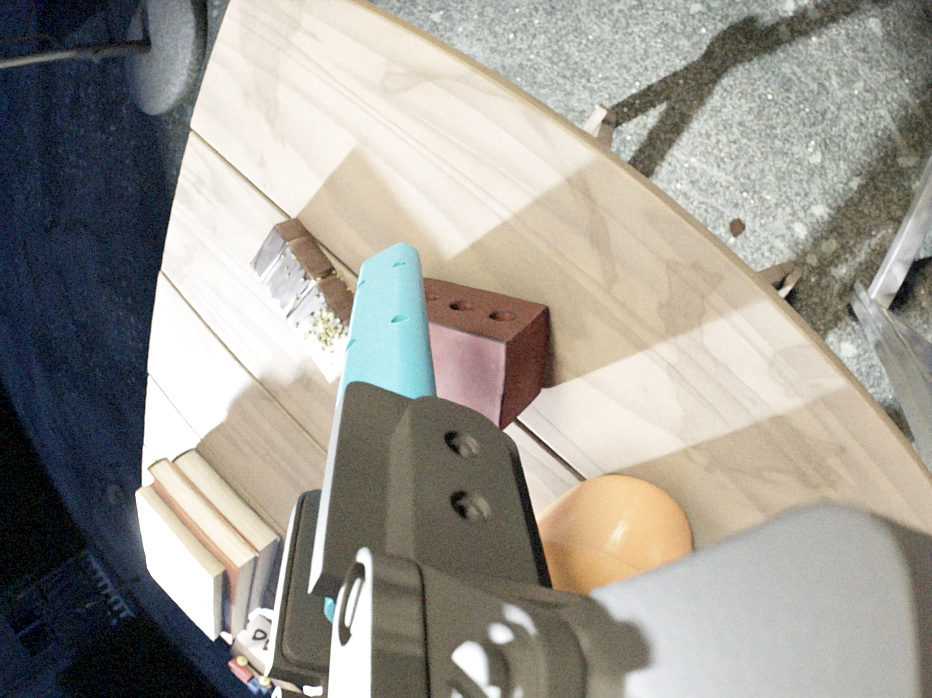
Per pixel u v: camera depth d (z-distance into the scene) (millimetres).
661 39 783
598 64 859
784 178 767
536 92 939
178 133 1503
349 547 60
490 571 57
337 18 273
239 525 503
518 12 888
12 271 3180
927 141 587
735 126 780
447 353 255
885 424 201
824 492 228
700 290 233
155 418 581
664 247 235
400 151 287
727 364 238
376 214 311
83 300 2368
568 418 295
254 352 420
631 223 240
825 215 748
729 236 858
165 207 1667
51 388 3376
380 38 266
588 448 295
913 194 638
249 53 315
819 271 787
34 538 4558
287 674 69
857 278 750
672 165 866
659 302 246
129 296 2028
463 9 936
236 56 322
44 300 2812
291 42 295
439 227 293
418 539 57
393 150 289
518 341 248
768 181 784
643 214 235
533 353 271
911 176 629
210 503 506
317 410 404
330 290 330
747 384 236
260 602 618
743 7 682
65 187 2123
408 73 267
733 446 250
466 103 258
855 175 692
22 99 2242
